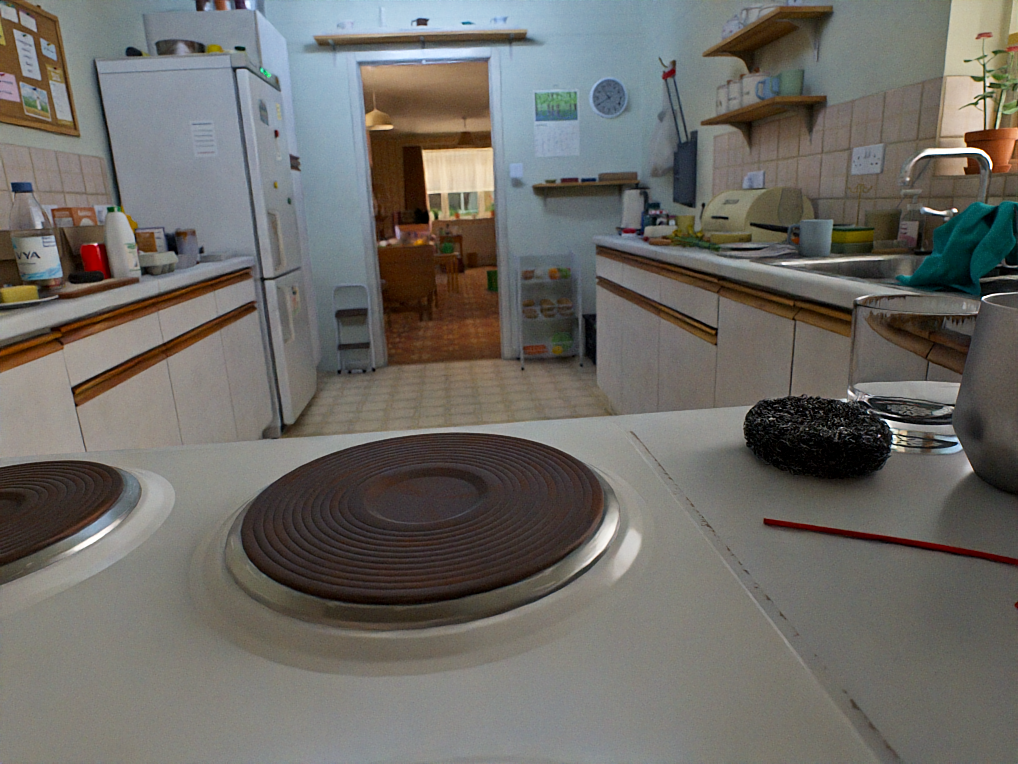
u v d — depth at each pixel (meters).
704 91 3.135
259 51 3.158
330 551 0.272
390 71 5.972
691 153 3.285
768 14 2.097
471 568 0.255
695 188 3.335
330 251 4.226
